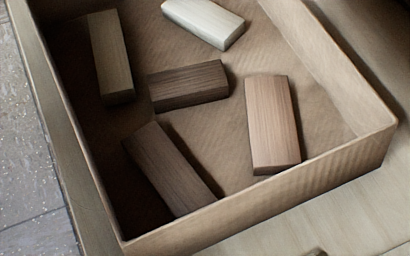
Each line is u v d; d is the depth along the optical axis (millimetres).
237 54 470
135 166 413
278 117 414
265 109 419
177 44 480
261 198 355
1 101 696
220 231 368
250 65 463
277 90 428
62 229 596
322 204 393
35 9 478
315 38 420
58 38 493
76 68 472
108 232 391
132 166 417
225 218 354
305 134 423
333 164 363
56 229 596
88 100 453
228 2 504
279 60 464
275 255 375
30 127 671
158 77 437
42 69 477
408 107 433
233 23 467
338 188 399
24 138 663
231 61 466
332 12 493
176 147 423
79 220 398
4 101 696
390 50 465
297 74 454
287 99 423
